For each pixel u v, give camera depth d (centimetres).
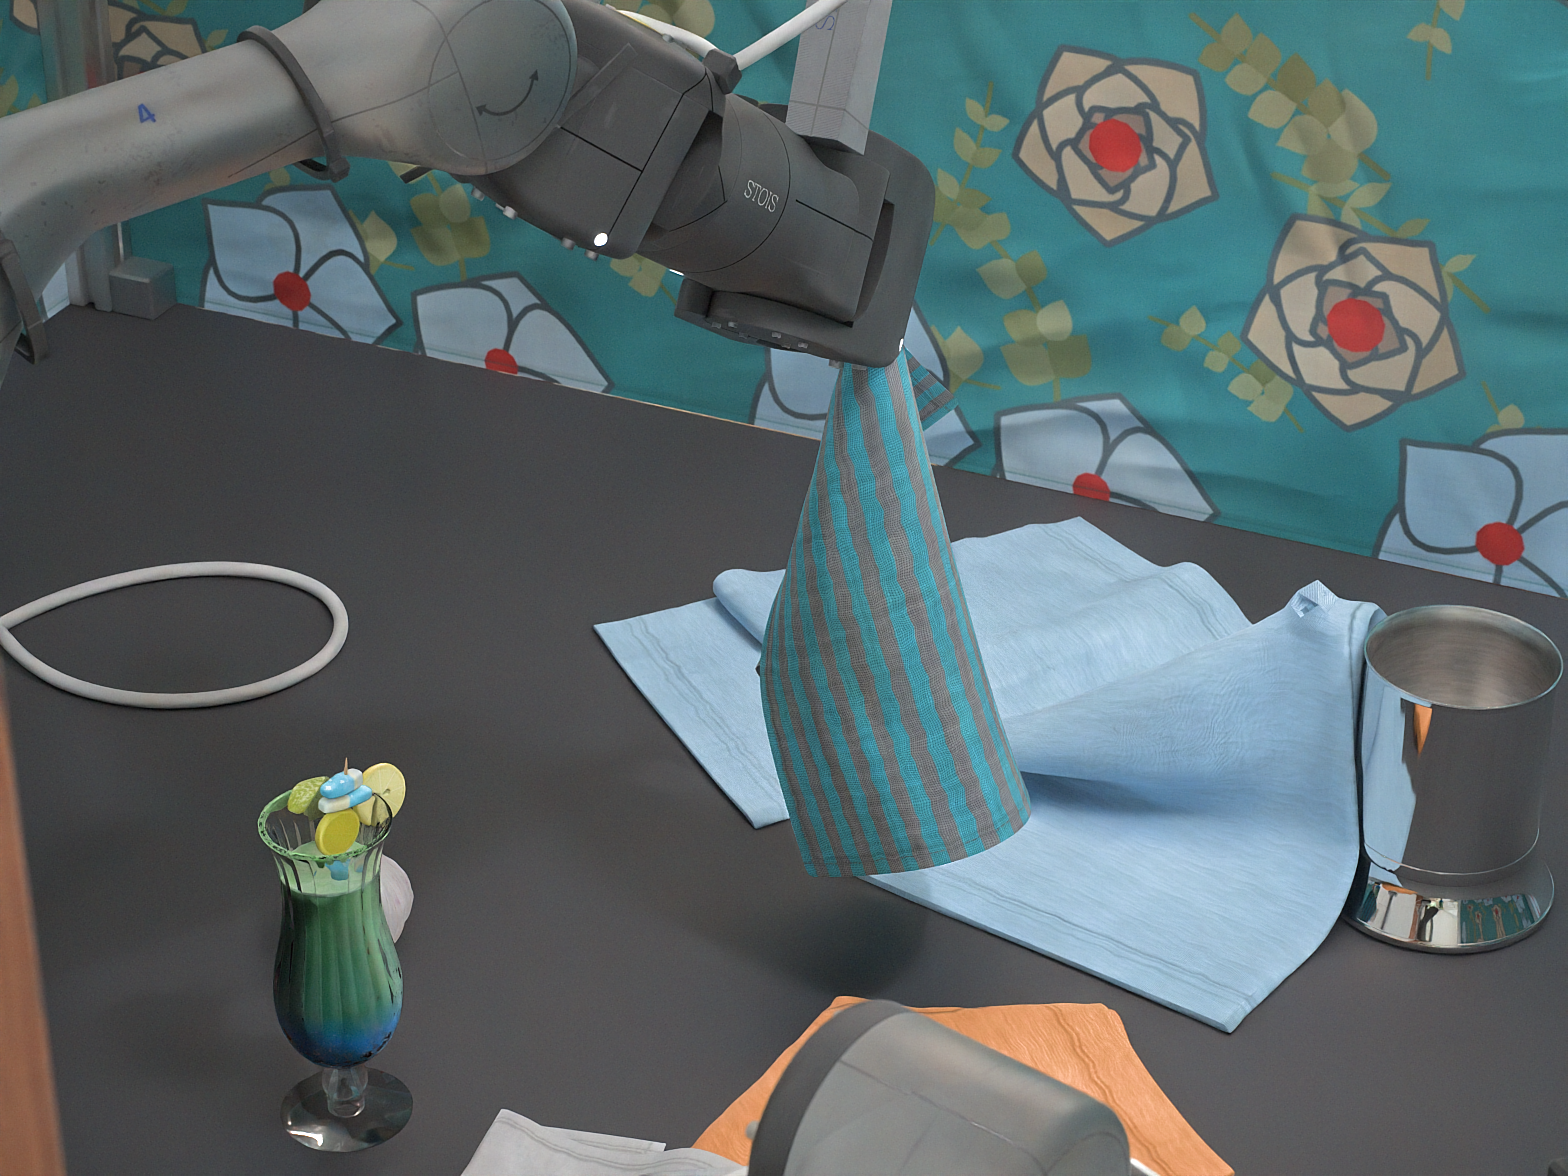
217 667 175.6
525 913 157.7
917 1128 78.2
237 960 154.5
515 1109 145.8
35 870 160.4
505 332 202.4
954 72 182.4
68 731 170.5
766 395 197.0
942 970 154.2
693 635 177.7
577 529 187.9
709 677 174.2
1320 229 178.1
